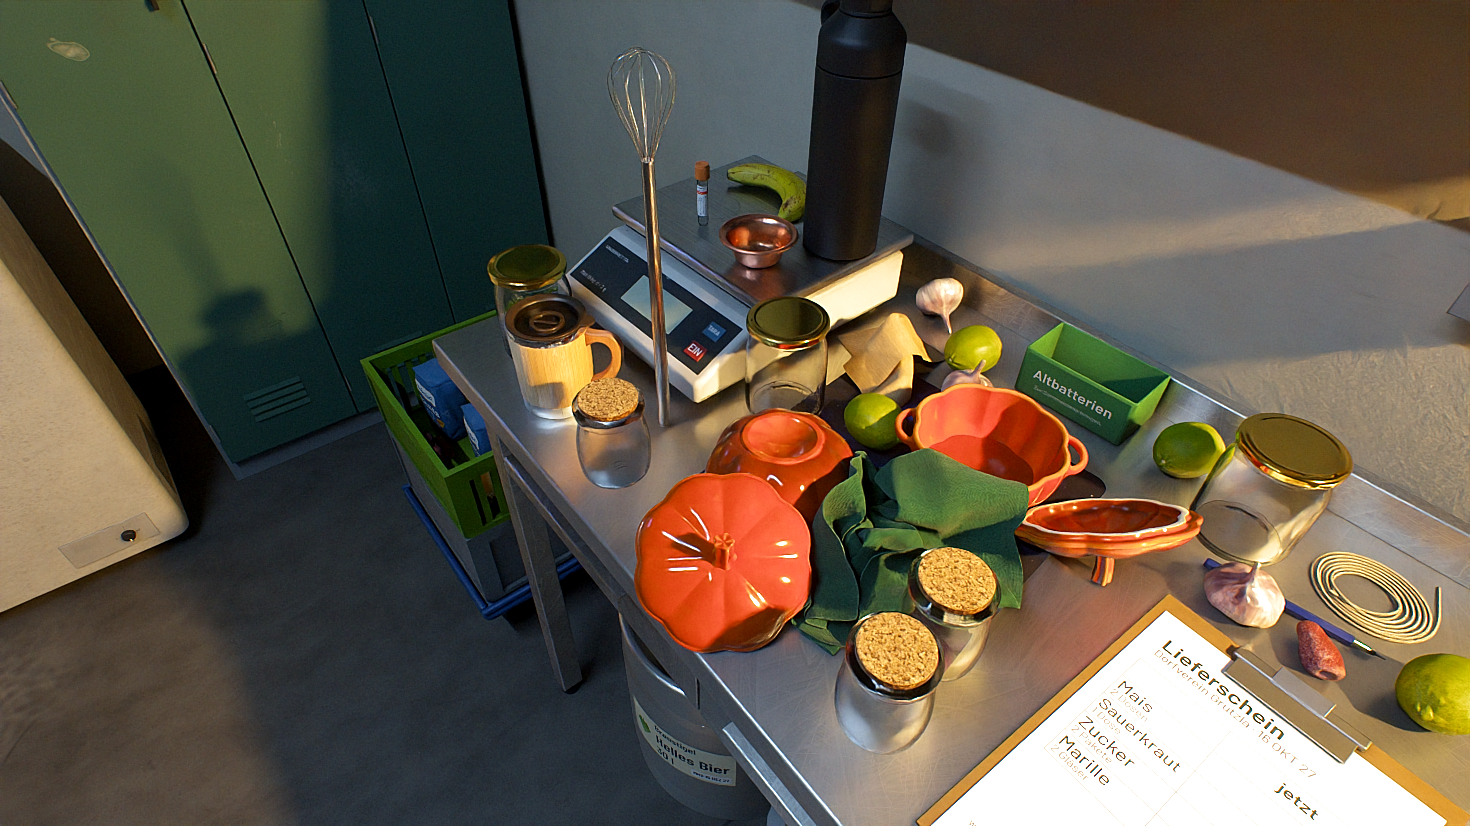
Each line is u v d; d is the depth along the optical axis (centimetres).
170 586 169.2
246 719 147.7
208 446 200.5
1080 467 72.5
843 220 86.6
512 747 144.4
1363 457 75.8
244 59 146.1
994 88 90.1
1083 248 89.6
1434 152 62.6
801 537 66.6
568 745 144.8
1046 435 77.9
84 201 142.5
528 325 81.4
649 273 72.2
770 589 64.5
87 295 192.4
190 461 196.5
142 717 147.8
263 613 164.6
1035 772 57.6
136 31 134.7
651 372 91.8
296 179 162.3
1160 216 81.3
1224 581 67.0
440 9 162.3
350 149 165.7
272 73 149.9
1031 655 65.2
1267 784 57.4
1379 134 64.7
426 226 185.2
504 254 88.1
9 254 139.8
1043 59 84.2
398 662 156.7
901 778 57.6
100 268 191.2
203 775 140.1
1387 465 74.5
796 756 58.6
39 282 153.1
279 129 155.6
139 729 146.1
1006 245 97.7
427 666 156.1
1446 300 65.8
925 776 57.7
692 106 137.6
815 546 68.6
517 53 183.3
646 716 123.6
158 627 161.9
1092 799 56.3
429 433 151.2
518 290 84.3
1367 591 70.6
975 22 88.6
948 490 69.8
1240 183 74.2
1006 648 65.6
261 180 158.3
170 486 176.7
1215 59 71.6
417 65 165.2
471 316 206.1
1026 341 97.5
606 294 94.9
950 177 100.1
